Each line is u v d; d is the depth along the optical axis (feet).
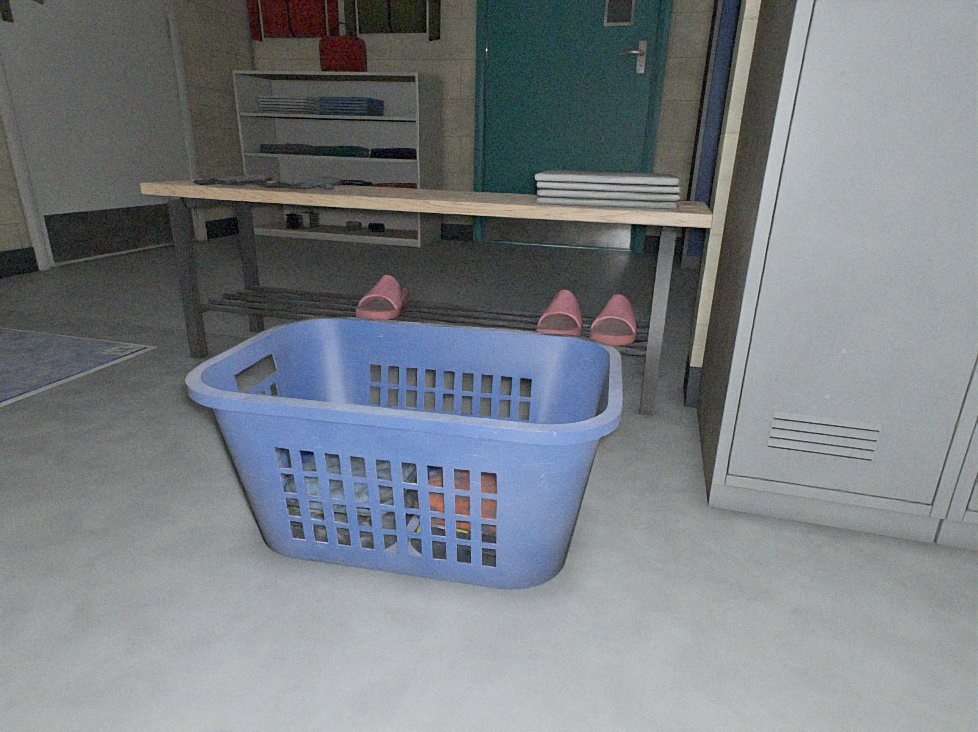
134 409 4.475
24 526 3.143
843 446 3.138
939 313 2.844
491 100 11.598
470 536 2.862
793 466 3.237
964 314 2.821
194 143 11.216
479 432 2.327
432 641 2.476
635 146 11.211
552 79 11.215
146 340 5.958
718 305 4.050
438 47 11.541
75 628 2.513
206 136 11.484
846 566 3.008
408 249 11.395
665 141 11.055
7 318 6.506
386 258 10.461
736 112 4.090
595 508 3.408
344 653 2.410
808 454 3.197
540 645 2.472
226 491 3.477
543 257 10.982
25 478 3.568
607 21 10.695
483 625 2.564
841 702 2.277
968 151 2.629
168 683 2.271
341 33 11.917
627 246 11.797
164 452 3.885
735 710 2.224
